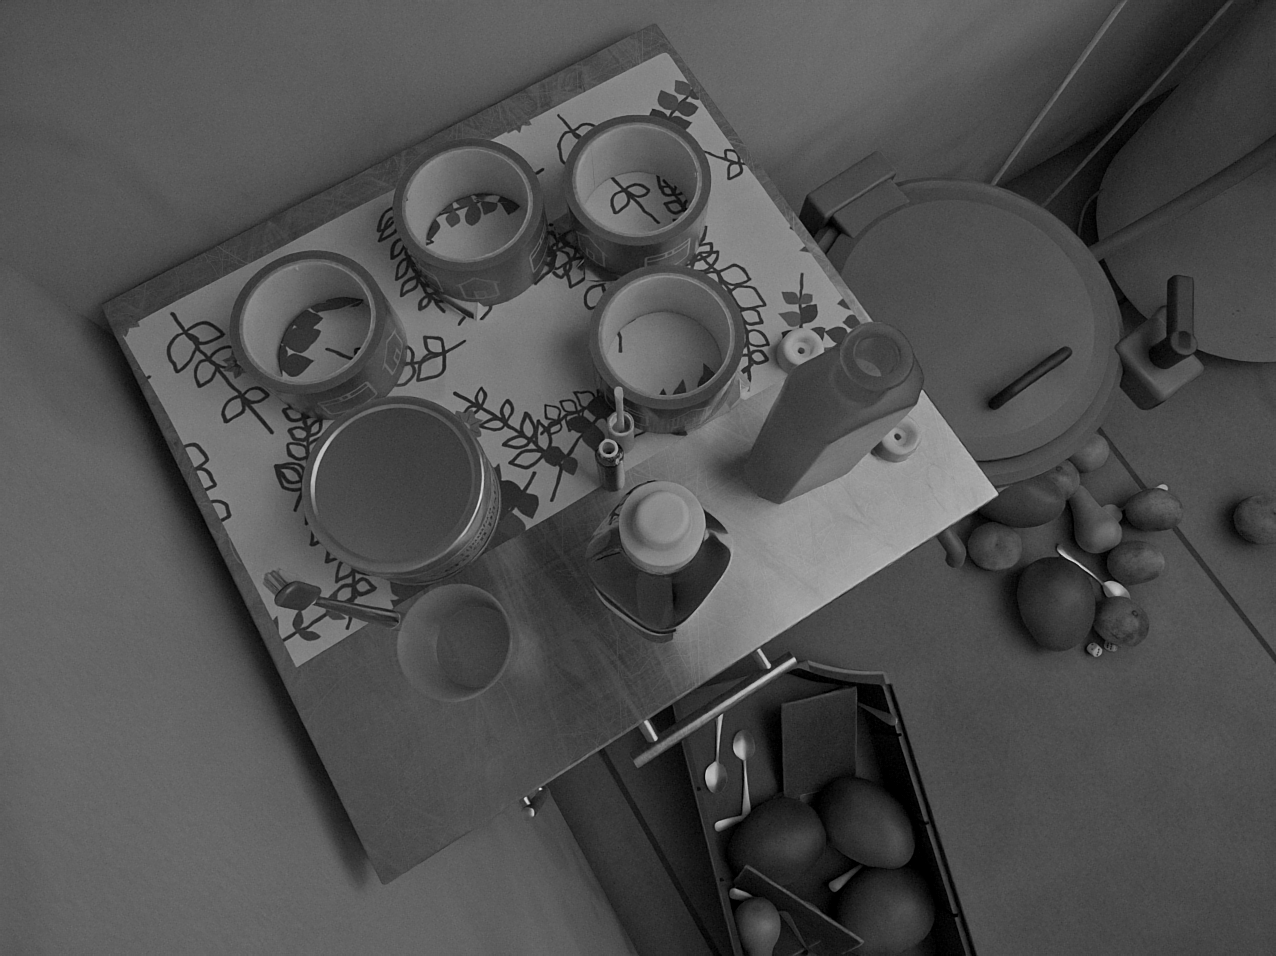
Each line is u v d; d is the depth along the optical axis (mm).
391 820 482
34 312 512
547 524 525
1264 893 1260
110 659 385
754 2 688
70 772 319
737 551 521
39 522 392
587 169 551
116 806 333
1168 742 1313
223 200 563
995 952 1239
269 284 514
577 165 530
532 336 555
